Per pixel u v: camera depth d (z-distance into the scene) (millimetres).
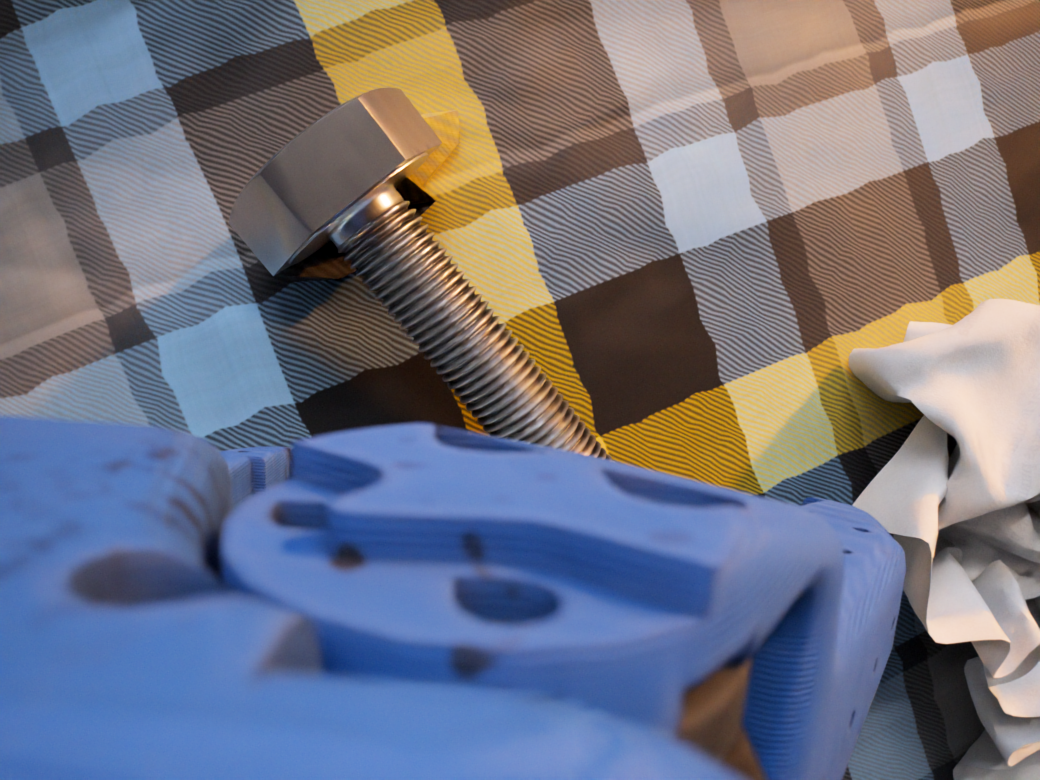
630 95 181
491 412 157
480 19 174
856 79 191
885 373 178
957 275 200
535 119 177
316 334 171
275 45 166
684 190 185
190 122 164
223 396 168
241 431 169
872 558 68
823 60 189
